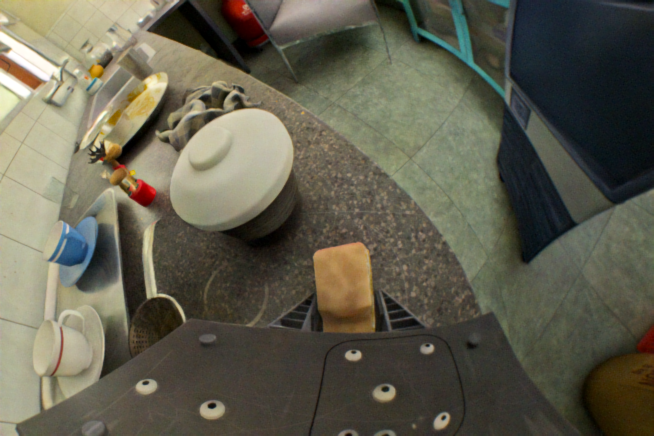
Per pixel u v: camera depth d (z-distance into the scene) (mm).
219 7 1725
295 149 216
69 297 415
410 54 736
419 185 642
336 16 793
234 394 51
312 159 198
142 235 335
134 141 484
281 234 189
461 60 393
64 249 370
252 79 312
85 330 317
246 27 1555
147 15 1534
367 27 1013
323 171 186
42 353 279
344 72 1080
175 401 52
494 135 278
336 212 165
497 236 276
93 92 1347
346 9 724
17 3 1331
